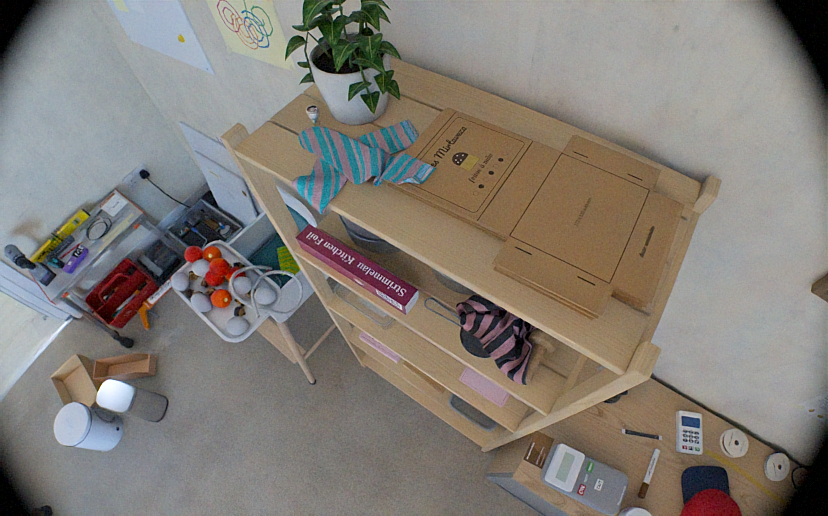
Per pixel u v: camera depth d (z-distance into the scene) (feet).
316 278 3.593
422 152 1.911
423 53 2.333
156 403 5.906
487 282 1.619
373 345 4.800
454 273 1.649
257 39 3.208
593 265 1.554
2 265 5.364
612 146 1.954
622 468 3.131
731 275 2.157
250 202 6.466
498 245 1.704
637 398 3.406
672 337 2.938
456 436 5.748
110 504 5.423
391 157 1.972
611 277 1.523
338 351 6.501
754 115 1.468
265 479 5.583
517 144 1.901
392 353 4.735
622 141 1.988
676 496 2.975
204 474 5.641
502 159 1.858
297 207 4.430
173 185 7.574
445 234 1.749
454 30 2.081
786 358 2.304
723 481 2.934
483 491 5.356
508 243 1.628
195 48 3.900
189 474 5.645
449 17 2.034
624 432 3.262
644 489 2.984
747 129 1.531
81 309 5.991
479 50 2.089
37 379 6.490
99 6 4.611
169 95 5.612
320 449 5.764
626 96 1.789
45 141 5.196
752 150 1.581
